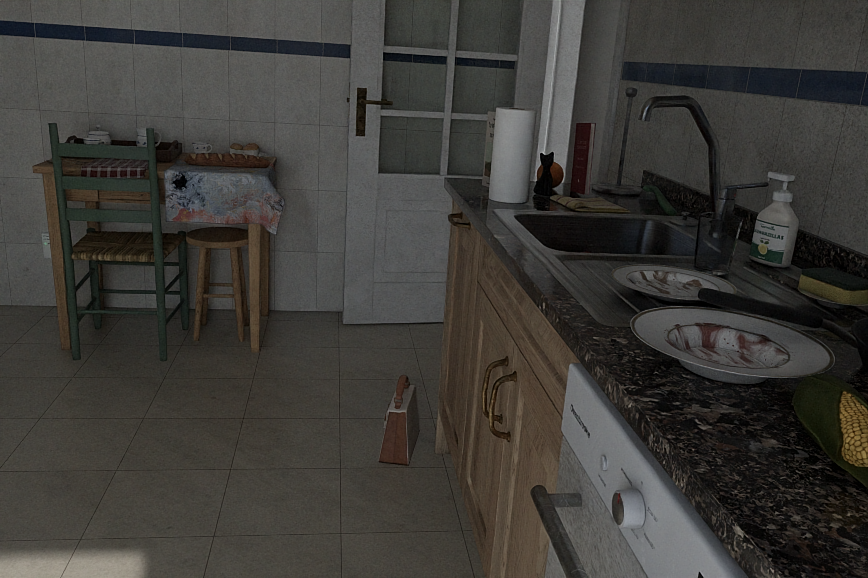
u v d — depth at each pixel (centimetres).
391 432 234.2
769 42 164.7
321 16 327.6
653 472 74.9
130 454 231.3
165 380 282.8
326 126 342.0
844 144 139.7
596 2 378.2
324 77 335.4
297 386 285.3
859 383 88.4
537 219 173.4
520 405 139.3
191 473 223.4
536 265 130.2
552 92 343.2
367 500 215.9
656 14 223.2
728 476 65.9
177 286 355.6
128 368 290.8
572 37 338.1
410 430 239.2
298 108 338.1
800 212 152.3
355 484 223.5
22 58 317.6
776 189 160.8
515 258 133.9
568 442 100.6
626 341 96.9
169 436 243.3
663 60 217.7
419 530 203.9
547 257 135.1
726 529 60.6
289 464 231.8
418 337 343.0
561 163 355.0
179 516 202.9
